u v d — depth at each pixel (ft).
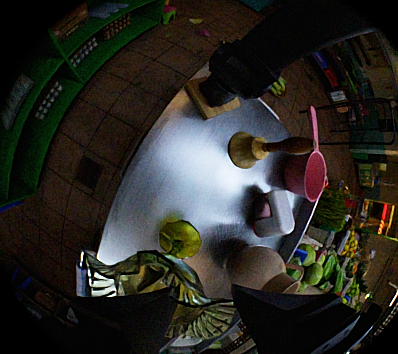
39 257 1.491
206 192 0.870
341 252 4.621
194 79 0.686
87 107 2.090
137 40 2.117
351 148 8.835
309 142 0.477
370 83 5.298
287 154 1.142
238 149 0.848
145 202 0.727
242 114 0.904
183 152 0.781
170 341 0.738
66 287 1.918
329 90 5.835
